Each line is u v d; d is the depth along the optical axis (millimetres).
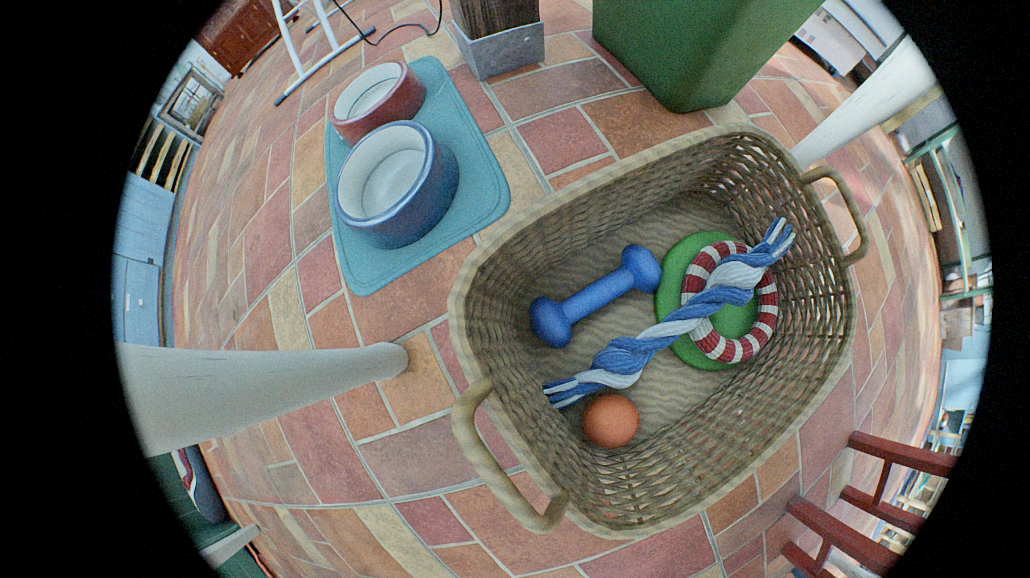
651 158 192
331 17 479
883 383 298
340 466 299
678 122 358
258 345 320
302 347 321
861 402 297
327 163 355
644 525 164
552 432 230
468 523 292
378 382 318
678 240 330
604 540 288
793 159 194
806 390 189
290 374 126
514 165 348
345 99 317
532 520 123
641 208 297
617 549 285
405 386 316
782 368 243
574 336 317
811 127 371
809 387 188
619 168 189
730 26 154
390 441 307
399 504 294
